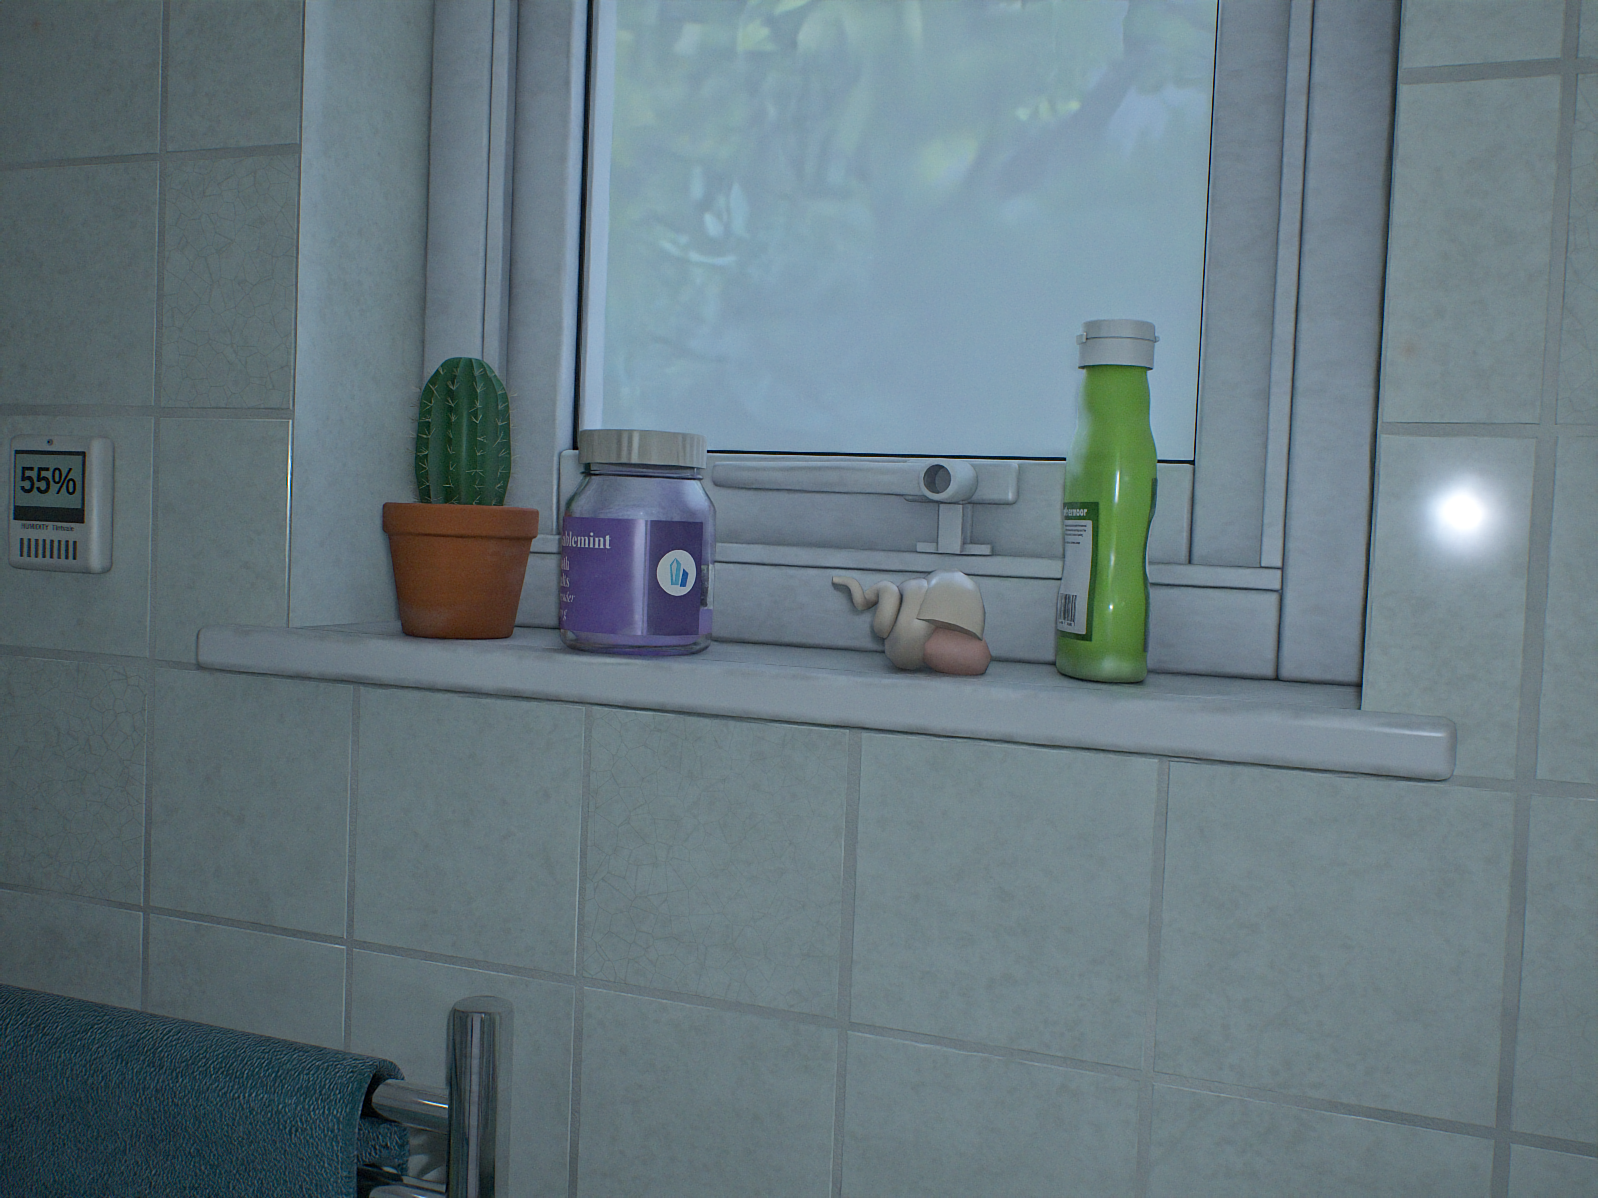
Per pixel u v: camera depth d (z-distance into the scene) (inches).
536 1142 34.79
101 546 38.41
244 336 37.24
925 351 37.38
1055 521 35.51
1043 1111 30.46
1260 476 33.81
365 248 38.85
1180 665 33.94
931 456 37.31
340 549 38.60
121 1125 34.18
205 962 38.19
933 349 37.30
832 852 31.96
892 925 31.52
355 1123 31.85
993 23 36.54
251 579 37.36
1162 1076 29.60
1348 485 32.55
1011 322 36.57
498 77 40.04
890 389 37.73
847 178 38.00
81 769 39.54
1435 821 27.66
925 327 37.36
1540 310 26.82
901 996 31.49
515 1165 35.01
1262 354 33.73
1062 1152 30.34
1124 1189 29.91
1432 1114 27.82
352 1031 36.60
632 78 40.11
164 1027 34.34
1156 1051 29.61
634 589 32.86
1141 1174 29.80
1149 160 35.29
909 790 31.31
